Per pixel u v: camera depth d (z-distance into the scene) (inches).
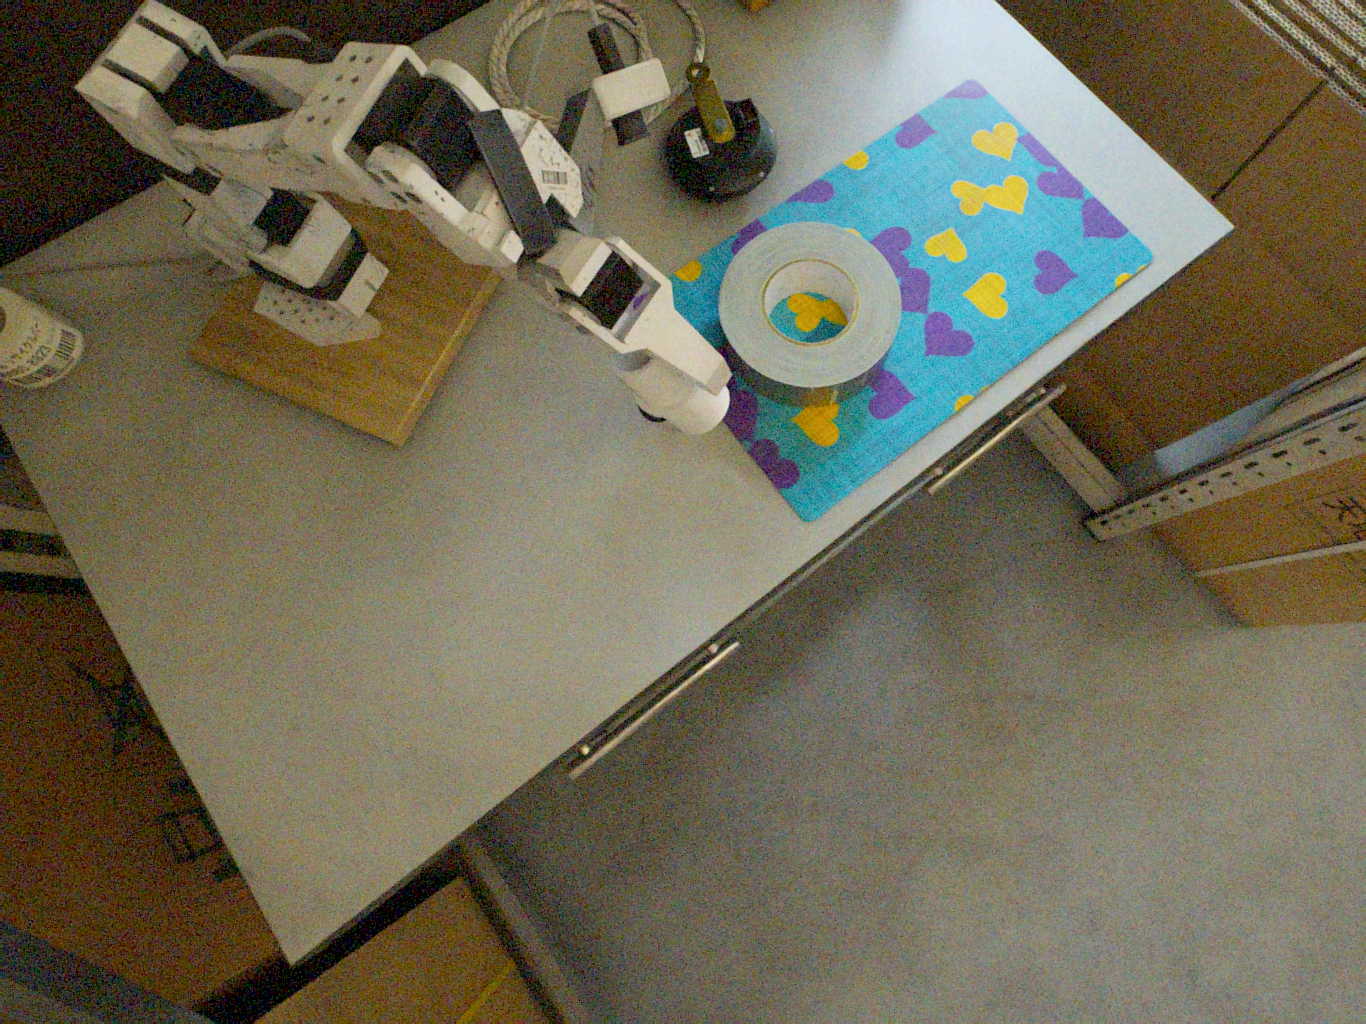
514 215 10.35
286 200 15.55
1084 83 32.98
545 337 20.94
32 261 21.21
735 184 21.15
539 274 11.67
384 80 9.53
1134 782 47.55
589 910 44.82
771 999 43.77
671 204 22.23
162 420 20.01
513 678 18.39
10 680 25.43
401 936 33.61
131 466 19.64
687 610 18.95
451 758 17.85
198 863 27.14
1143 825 46.86
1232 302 33.92
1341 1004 44.39
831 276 20.18
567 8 23.94
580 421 20.28
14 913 20.89
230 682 18.21
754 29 24.11
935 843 46.29
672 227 22.02
